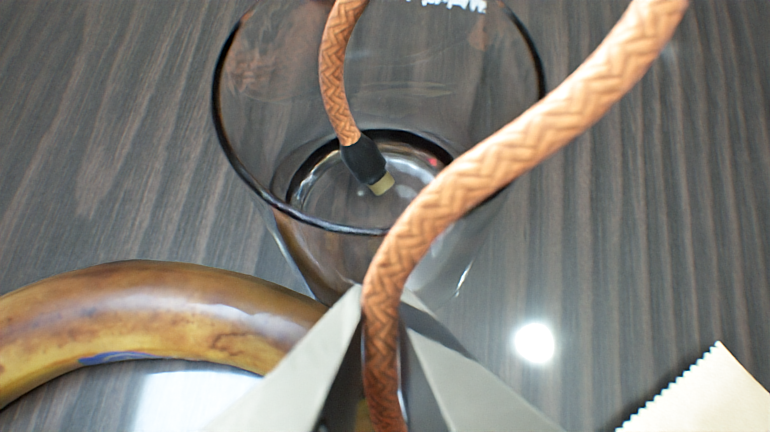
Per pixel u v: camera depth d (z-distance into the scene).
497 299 0.224
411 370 0.101
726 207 0.240
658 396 0.197
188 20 0.283
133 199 0.243
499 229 0.236
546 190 0.244
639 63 0.089
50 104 0.263
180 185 0.246
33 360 0.191
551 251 0.232
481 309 0.223
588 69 0.090
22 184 0.246
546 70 0.269
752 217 0.238
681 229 0.236
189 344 0.193
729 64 0.270
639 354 0.215
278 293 0.200
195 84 0.267
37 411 0.208
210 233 0.236
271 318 0.193
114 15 0.285
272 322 0.193
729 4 0.285
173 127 0.258
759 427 0.187
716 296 0.224
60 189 0.245
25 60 0.274
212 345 0.193
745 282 0.227
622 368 0.213
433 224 0.098
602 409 0.207
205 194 0.244
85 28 0.281
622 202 0.241
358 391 0.113
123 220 0.239
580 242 0.234
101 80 0.269
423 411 0.093
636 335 0.218
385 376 0.120
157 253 0.233
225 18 0.284
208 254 0.233
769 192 0.243
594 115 0.090
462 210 0.097
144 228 0.238
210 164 0.250
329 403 0.086
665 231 0.236
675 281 0.227
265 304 0.195
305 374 0.088
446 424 0.077
